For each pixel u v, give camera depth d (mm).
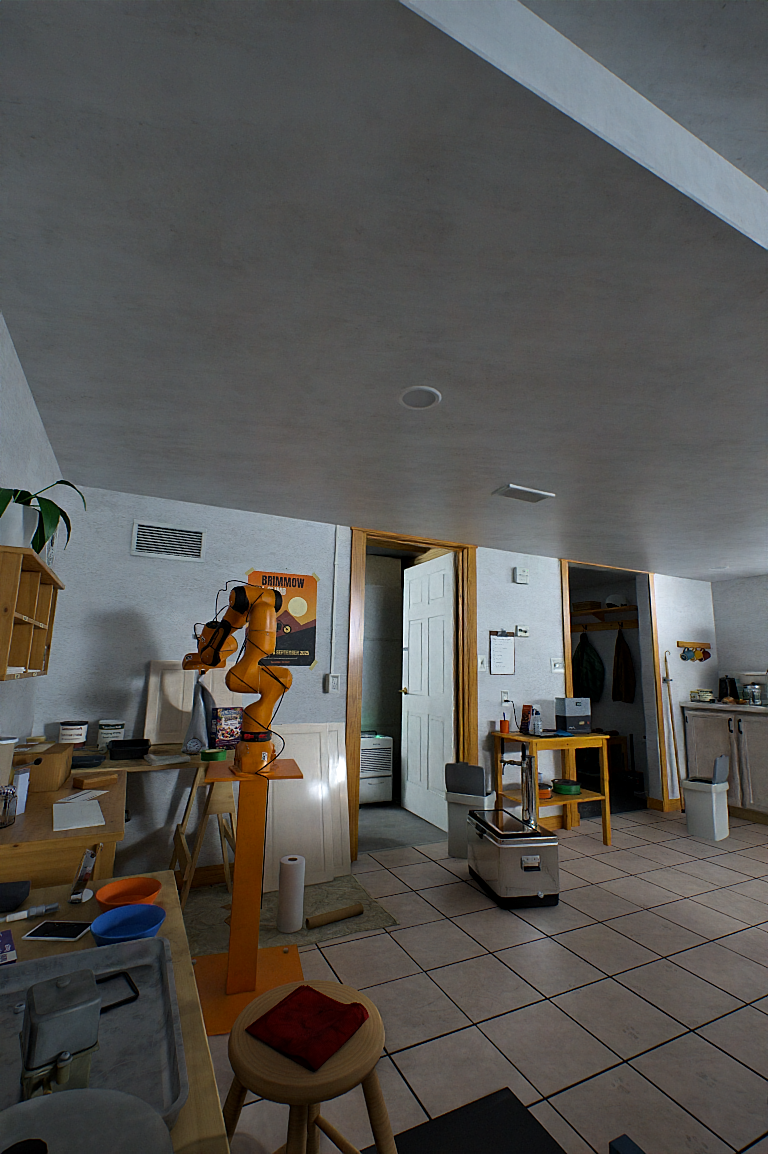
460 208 1012
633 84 927
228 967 1763
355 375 1598
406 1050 1531
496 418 1851
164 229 1076
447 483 2507
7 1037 532
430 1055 1513
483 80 792
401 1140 1235
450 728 3626
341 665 3159
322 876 2706
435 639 3936
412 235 1078
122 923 761
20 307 1323
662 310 1284
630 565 4312
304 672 3048
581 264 1145
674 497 2636
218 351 1491
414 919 2334
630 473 2332
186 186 978
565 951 2093
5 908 803
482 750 3536
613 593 6015
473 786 3114
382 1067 1464
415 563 4870
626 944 2158
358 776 3107
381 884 2704
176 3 708
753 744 3992
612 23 841
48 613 1655
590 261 1136
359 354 1491
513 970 1954
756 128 997
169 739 2578
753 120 983
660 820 4002
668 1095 1389
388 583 4826
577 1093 1388
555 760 3814
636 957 2061
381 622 4735
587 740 3441
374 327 1371
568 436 1980
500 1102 1350
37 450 1927
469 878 2807
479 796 3102
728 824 3934
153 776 2616
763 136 1011
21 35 748
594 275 1176
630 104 922
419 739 4029
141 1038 535
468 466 2293
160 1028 549
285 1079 843
